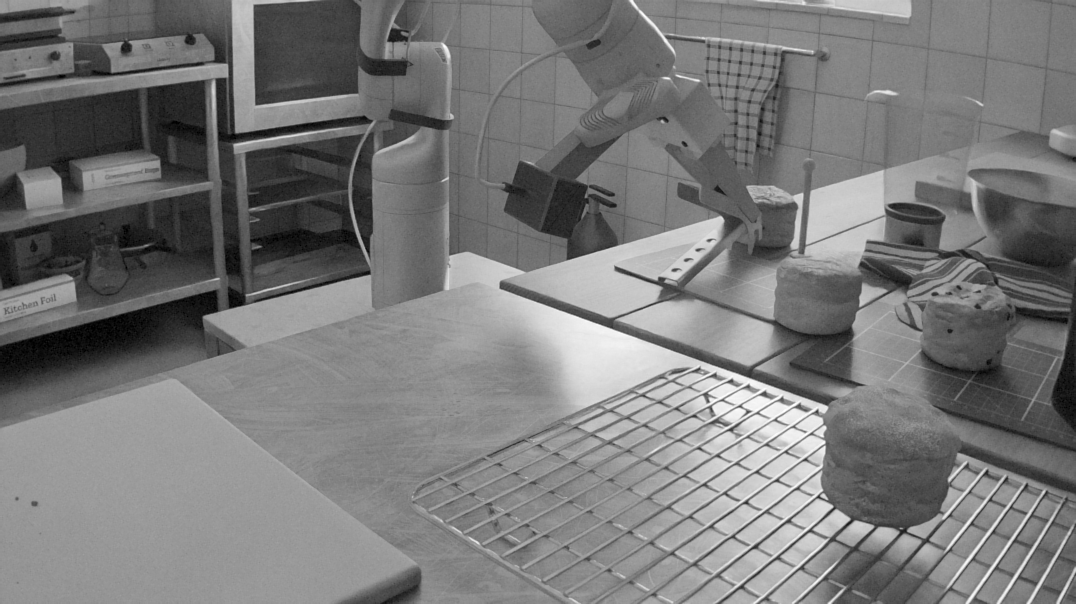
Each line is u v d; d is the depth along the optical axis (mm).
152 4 3047
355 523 429
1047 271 882
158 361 2809
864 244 949
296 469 497
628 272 834
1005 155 1413
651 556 430
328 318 1142
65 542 393
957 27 1958
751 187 948
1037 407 572
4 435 484
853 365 640
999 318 611
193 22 2832
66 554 385
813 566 420
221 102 2787
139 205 3223
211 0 2717
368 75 1023
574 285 799
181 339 2984
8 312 2440
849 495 422
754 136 2357
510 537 439
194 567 386
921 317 660
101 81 2374
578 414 537
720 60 2370
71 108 2933
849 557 426
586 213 2739
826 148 2287
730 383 584
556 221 745
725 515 433
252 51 2729
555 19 706
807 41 2251
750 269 846
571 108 2869
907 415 424
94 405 529
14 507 416
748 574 415
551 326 709
